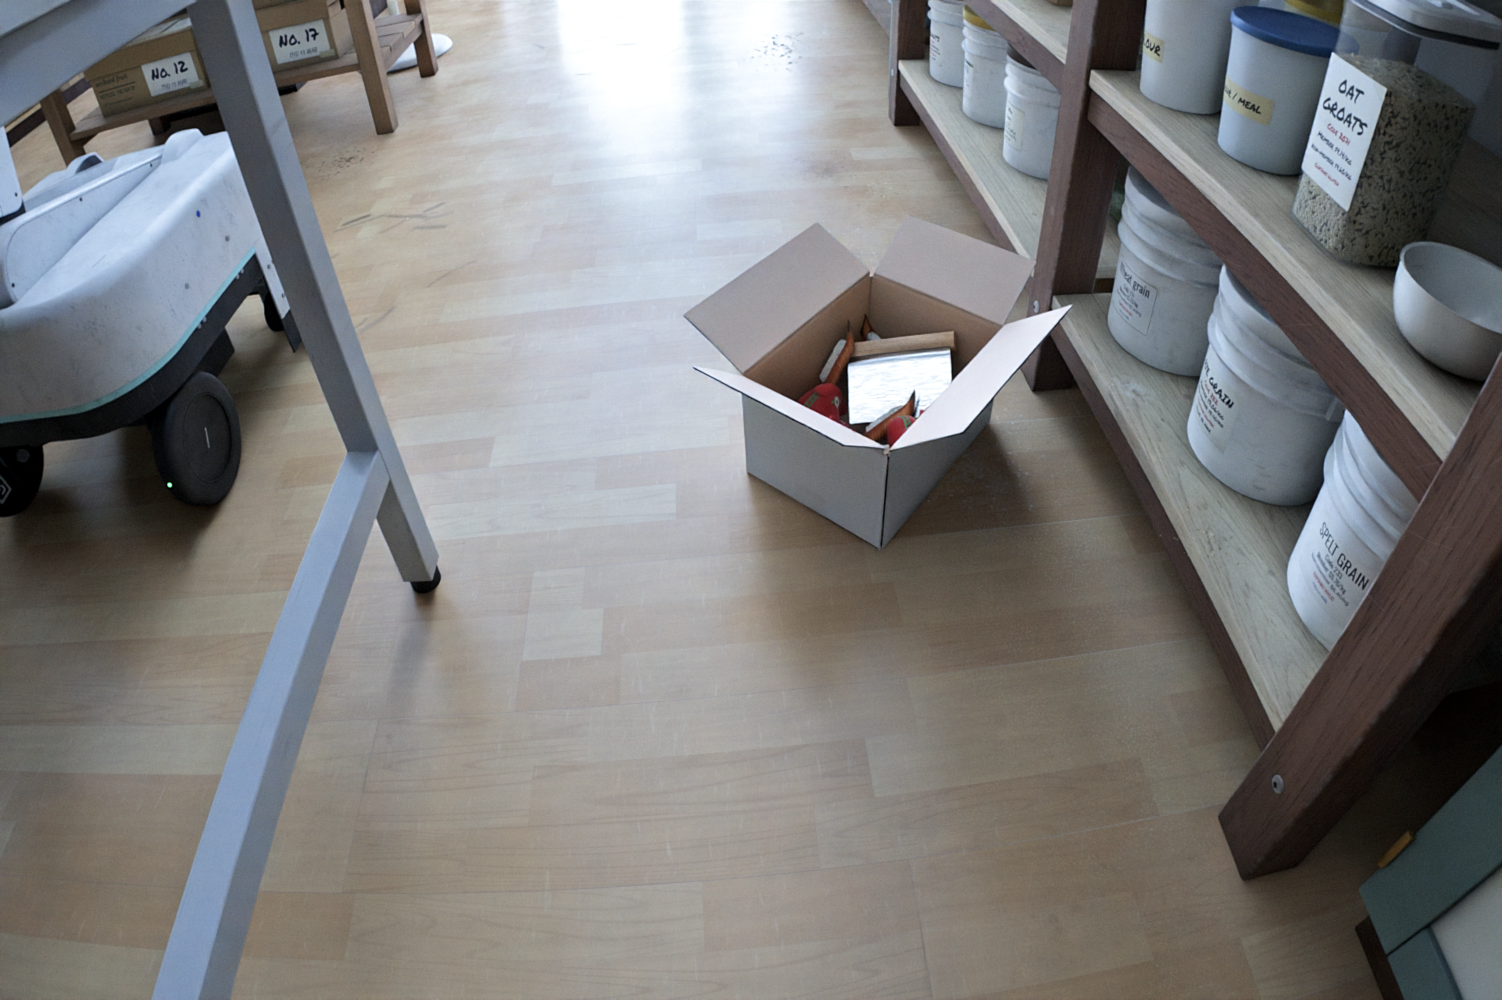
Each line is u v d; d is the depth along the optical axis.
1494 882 0.456
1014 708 0.869
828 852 0.772
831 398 1.142
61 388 0.908
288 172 0.672
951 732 0.854
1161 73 0.816
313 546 0.766
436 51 2.693
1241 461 0.824
